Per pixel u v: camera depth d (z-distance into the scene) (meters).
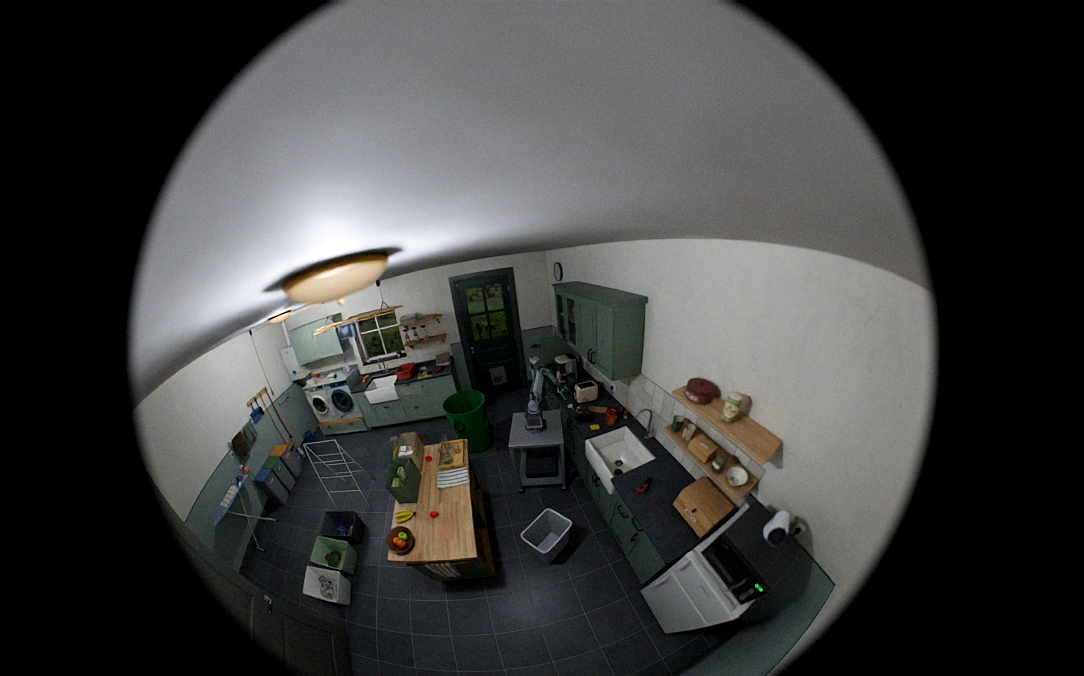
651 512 1.277
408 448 2.071
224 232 0.057
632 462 1.996
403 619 0.943
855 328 0.295
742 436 0.859
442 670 0.504
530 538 1.728
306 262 0.331
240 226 0.072
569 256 3.118
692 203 0.332
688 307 1.368
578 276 2.996
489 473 2.869
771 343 0.792
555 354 3.346
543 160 0.190
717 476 0.985
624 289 2.079
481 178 0.222
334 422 3.492
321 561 1.177
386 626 0.803
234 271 0.133
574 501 2.344
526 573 1.577
